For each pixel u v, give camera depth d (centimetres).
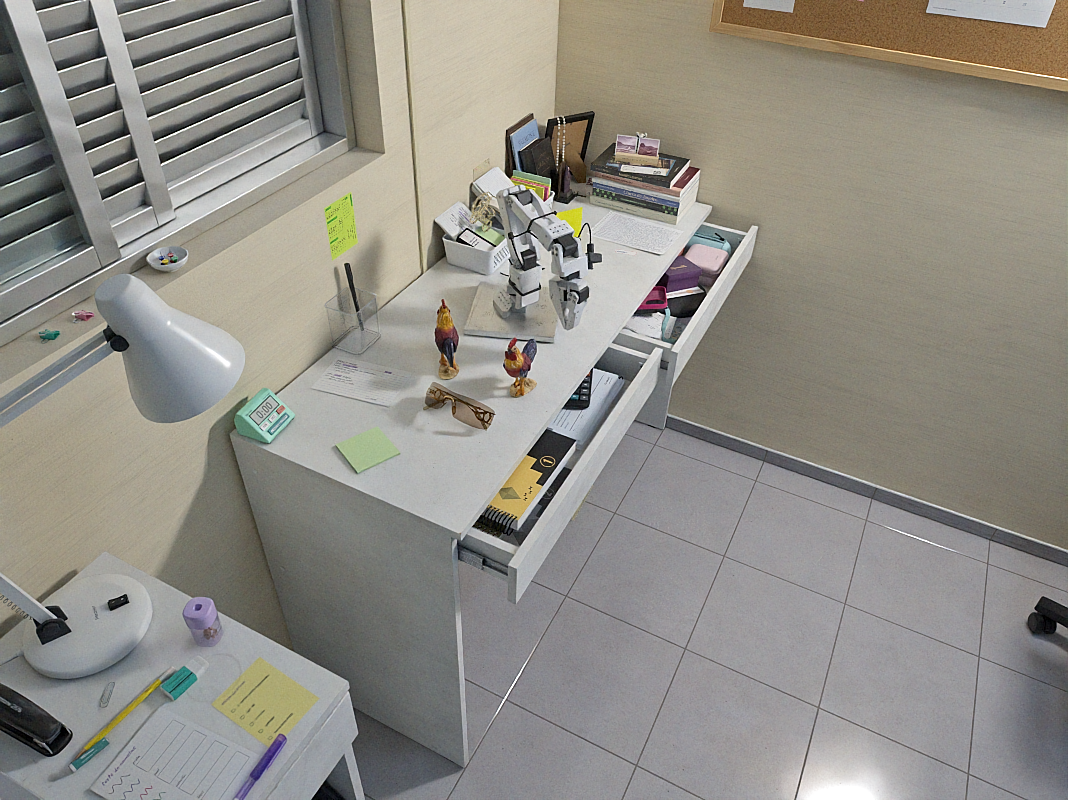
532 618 193.7
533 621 193.1
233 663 98.8
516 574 115.0
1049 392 187.3
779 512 222.6
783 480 232.2
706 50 179.1
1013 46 151.4
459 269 171.7
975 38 153.5
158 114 113.6
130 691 95.6
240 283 123.1
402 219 157.9
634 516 219.9
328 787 119.8
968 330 187.8
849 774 166.9
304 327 140.8
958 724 176.1
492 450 129.2
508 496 125.6
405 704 160.2
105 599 102.7
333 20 131.8
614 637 190.4
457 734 156.8
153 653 99.5
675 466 235.3
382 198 149.5
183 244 118.8
